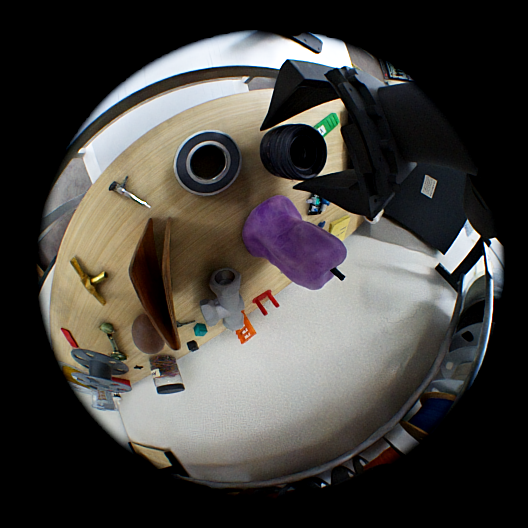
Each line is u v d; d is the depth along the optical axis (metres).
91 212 0.053
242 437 0.154
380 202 0.075
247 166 0.131
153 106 0.171
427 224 0.249
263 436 0.154
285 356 0.272
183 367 0.296
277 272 0.286
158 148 0.070
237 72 0.073
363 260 0.352
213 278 0.172
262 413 0.196
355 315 0.279
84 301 0.072
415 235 0.330
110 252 0.088
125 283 0.117
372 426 0.102
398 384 0.142
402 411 0.069
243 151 0.118
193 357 0.312
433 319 0.179
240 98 0.072
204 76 0.060
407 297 0.247
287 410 0.192
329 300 0.321
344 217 0.298
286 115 0.074
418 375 0.126
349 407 0.158
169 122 0.058
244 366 0.277
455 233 0.153
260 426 0.173
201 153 0.098
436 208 0.191
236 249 0.196
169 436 0.127
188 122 0.069
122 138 0.182
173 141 0.074
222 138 0.082
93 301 0.085
